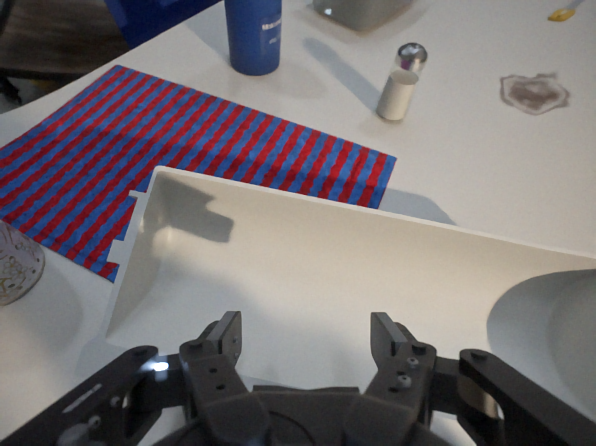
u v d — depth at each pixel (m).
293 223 0.247
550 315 0.255
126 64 0.426
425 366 0.089
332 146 0.359
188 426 0.074
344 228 0.241
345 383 0.204
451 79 0.446
